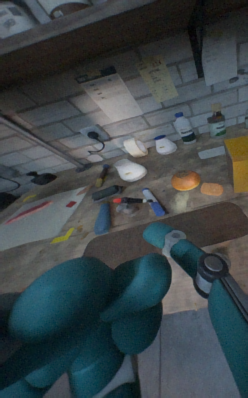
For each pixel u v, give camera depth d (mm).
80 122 524
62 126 525
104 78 421
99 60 389
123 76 428
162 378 519
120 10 225
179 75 450
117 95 466
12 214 447
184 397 477
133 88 458
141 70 420
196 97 517
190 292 169
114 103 485
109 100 475
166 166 458
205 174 365
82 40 275
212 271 63
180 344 576
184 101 523
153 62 409
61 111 481
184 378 507
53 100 451
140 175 425
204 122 615
